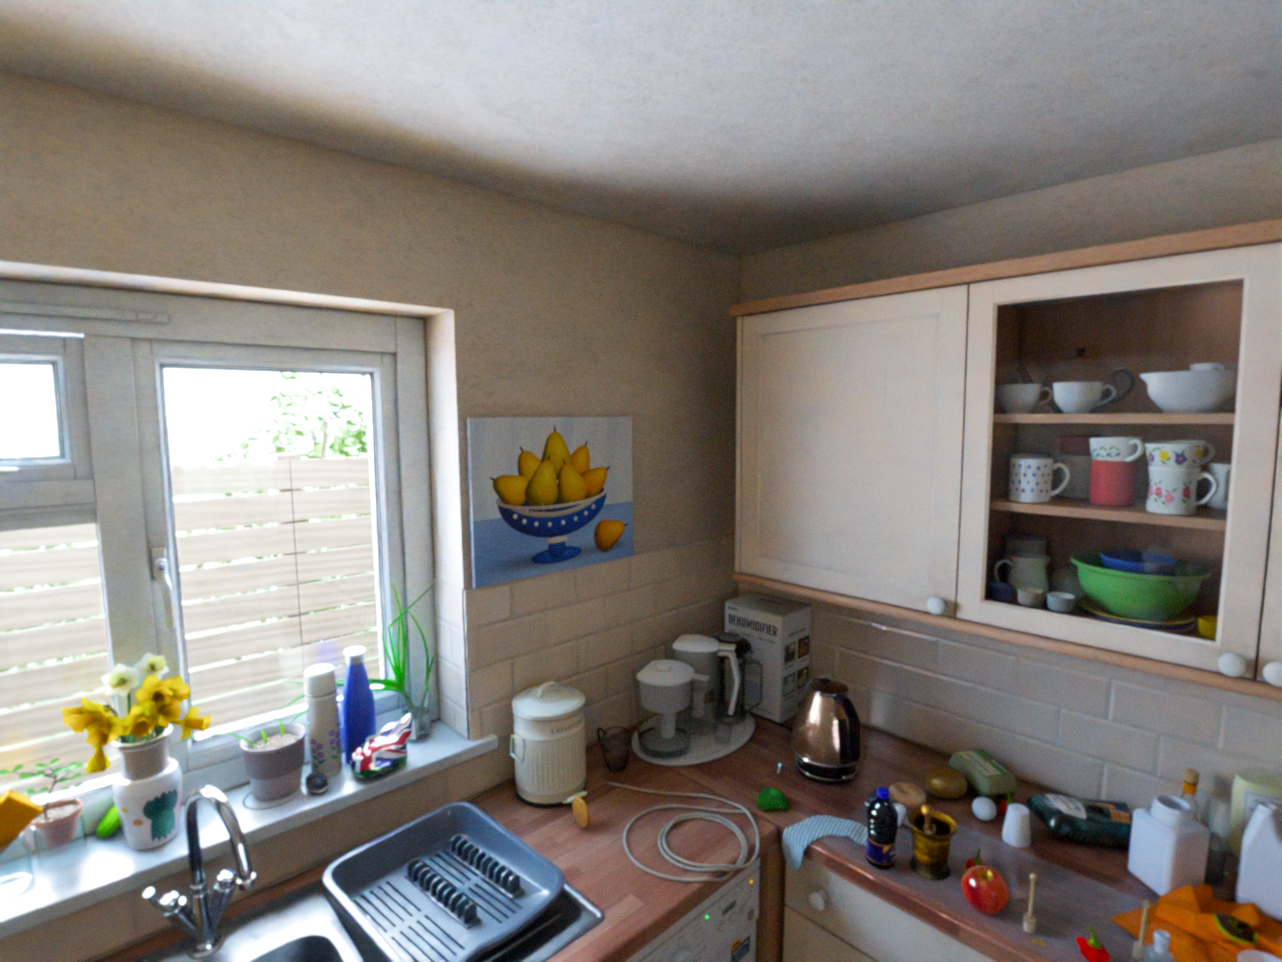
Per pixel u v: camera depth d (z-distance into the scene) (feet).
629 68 3.188
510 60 3.101
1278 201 3.893
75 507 3.701
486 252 4.913
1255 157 3.954
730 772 5.478
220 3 2.597
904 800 4.921
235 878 3.642
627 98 3.496
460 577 4.985
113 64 3.013
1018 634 4.248
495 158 4.296
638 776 5.428
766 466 5.710
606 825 4.763
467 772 5.068
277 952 3.607
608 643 6.021
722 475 7.054
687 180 4.736
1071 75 3.211
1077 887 4.014
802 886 4.676
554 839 4.602
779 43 2.970
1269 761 4.095
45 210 3.162
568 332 5.498
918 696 5.865
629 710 6.271
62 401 3.679
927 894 4.000
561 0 2.647
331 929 3.735
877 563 5.003
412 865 4.154
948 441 4.521
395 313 4.883
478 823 4.545
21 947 3.235
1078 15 2.713
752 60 3.117
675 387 6.451
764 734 6.138
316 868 4.273
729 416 7.070
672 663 5.950
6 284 3.418
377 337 4.866
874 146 4.127
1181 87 3.295
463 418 4.877
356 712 4.637
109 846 3.727
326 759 4.507
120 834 3.843
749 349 5.729
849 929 4.405
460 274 4.778
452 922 3.767
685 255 6.425
